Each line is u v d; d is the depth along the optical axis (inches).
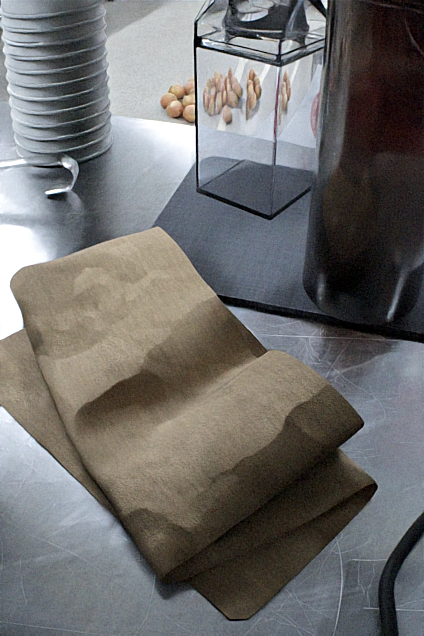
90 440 12.50
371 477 11.99
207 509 10.93
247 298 16.38
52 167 22.03
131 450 12.18
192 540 10.65
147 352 14.09
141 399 13.41
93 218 19.48
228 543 11.20
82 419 12.83
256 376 12.61
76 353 13.92
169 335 14.41
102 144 22.65
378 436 13.22
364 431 13.33
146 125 24.57
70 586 10.64
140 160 22.32
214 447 11.55
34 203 20.20
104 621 10.15
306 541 11.31
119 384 13.50
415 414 13.65
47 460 12.74
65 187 20.49
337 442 11.51
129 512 11.09
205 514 10.89
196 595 10.57
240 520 10.89
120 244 16.47
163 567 10.42
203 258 17.66
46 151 21.71
